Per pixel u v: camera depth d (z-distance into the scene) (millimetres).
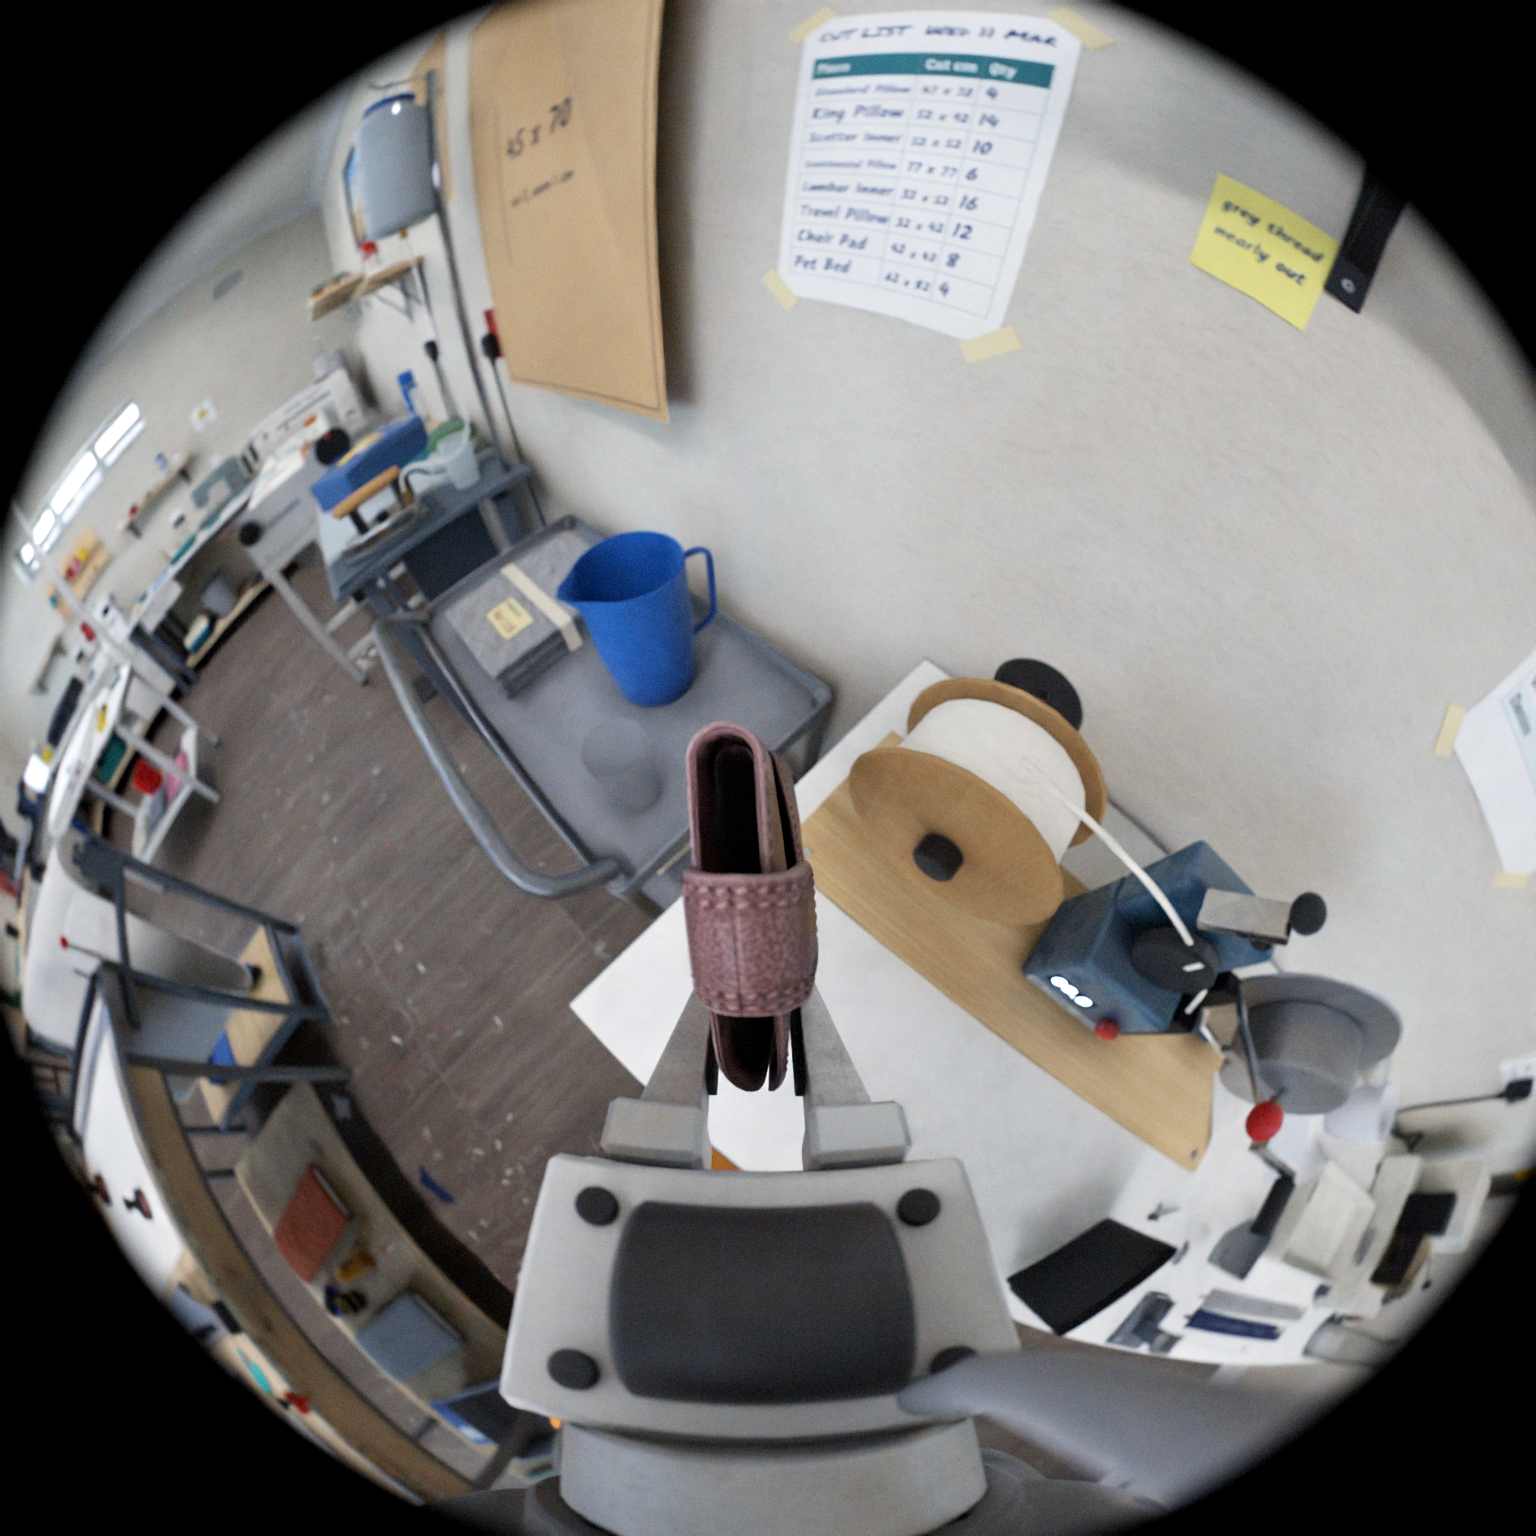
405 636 779
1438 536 72
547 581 639
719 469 505
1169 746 349
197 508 983
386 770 1310
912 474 355
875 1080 309
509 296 349
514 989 1063
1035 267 158
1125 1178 258
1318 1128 238
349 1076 817
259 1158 424
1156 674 319
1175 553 244
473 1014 1010
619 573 525
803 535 502
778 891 72
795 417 382
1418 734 140
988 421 274
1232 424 153
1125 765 402
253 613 1687
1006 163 98
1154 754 367
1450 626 89
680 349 385
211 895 628
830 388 334
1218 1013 257
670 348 390
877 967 351
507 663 563
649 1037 312
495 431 632
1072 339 186
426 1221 654
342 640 1580
